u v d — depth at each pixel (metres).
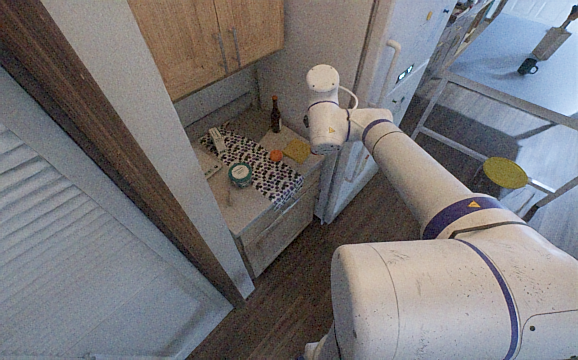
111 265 0.660
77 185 0.473
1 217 0.415
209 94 1.328
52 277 0.545
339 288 0.290
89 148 0.425
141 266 0.747
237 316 1.688
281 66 1.271
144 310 0.897
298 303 1.744
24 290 0.519
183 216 0.686
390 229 2.098
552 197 2.120
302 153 1.351
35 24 0.291
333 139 0.710
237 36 0.898
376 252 0.272
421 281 0.242
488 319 0.230
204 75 0.877
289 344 1.599
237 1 0.821
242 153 1.350
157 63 0.746
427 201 0.414
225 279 1.176
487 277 0.246
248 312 1.704
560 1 3.942
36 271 0.516
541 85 1.961
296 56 1.162
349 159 1.361
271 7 0.931
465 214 0.340
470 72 2.055
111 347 0.867
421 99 3.202
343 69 1.028
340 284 0.284
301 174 1.273
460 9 2.798
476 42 2.382
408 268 0.252
